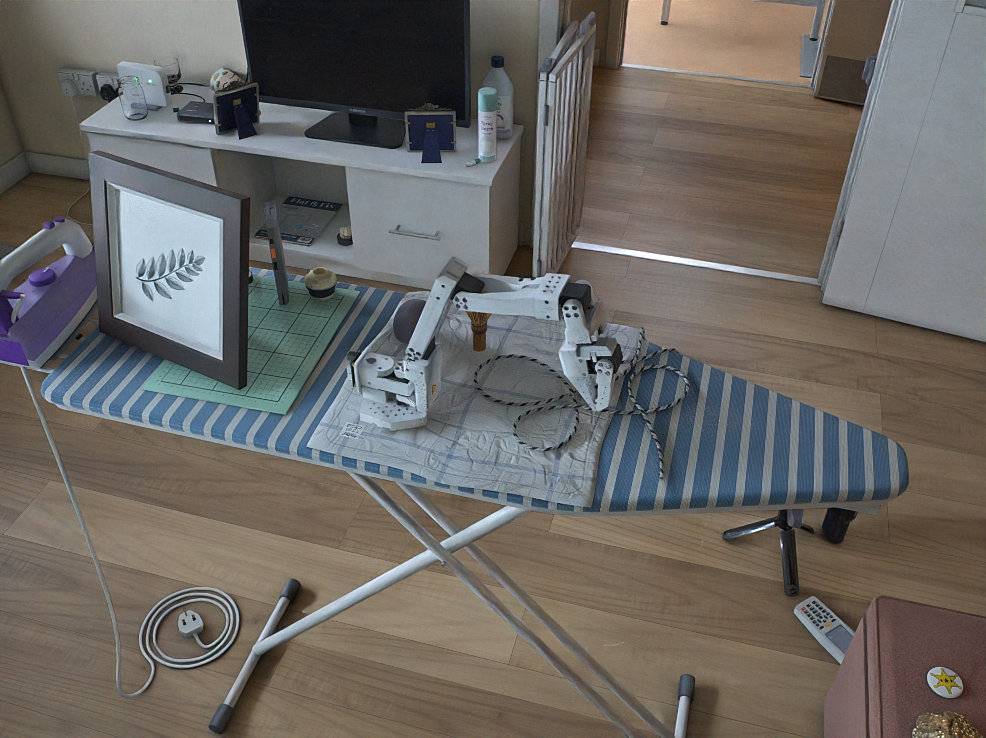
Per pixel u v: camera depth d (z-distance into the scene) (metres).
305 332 1.405
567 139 2.792
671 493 1.159
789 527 2.131
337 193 3.320
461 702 1.915
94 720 1.876
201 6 3.038
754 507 1.177
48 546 2.224
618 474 1.184
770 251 3.252
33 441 2.503
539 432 1.243
